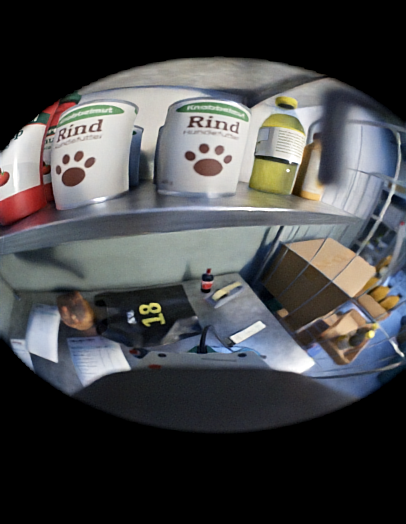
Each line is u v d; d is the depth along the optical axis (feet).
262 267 2.122
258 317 1.496
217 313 1.520
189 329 1.266
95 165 0.207
